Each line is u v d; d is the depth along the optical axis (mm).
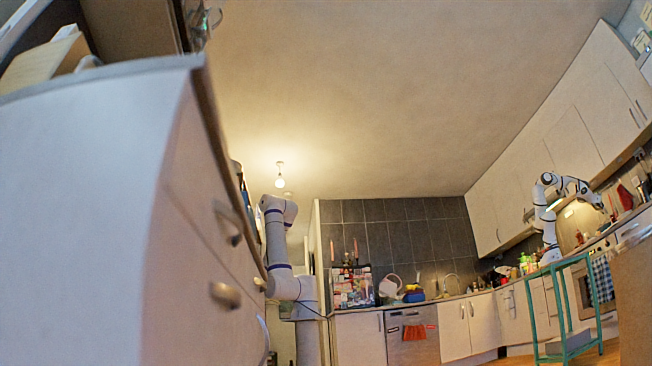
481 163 3706
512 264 3636
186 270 323
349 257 3880
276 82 2407
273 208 2089
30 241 202
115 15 720
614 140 1725
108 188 245
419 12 1870
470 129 3074
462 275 3868
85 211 230
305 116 2797
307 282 1870
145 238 228
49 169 244
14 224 205
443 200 4432
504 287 3030
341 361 2706
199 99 381
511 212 3324
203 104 390
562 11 1659
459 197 4487
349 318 2940
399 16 1906
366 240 4016
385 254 3942
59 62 371
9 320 153
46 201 226
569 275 2018
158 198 258
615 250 674
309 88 2495
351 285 3156
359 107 2734
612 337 1361
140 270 214
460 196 4498
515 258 3584
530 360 2076
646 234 539
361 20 1938
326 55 2204
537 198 1926
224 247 547
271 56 2170
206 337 368
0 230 196
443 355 2780
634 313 519
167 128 285
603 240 1646
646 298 481
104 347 175
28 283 180
